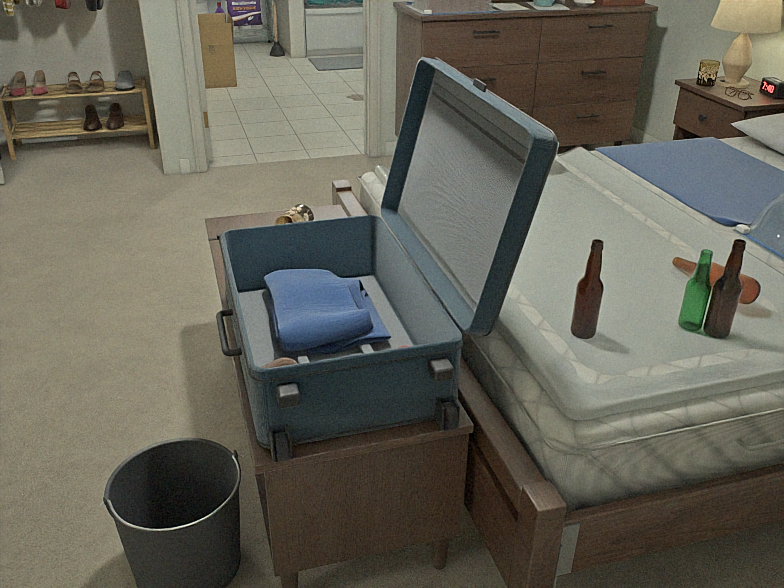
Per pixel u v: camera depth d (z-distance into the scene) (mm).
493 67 3797
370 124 4243
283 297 1823
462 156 1643
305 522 1560
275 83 5795
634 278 1968
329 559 1634
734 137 3254
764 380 1579
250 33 6705
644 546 1566
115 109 4525
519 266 2022
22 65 4298
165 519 1864
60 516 1928
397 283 1866
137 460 1749
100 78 4401
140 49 4435
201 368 2501
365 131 4318
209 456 1799
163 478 1817
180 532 1560
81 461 2106
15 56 4266
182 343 2631
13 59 4270
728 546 1862
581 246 2133
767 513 1639
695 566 1808
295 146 4494
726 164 2726
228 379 2449
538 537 1378
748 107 3163
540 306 1838
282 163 4235
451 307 1559
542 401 1513
